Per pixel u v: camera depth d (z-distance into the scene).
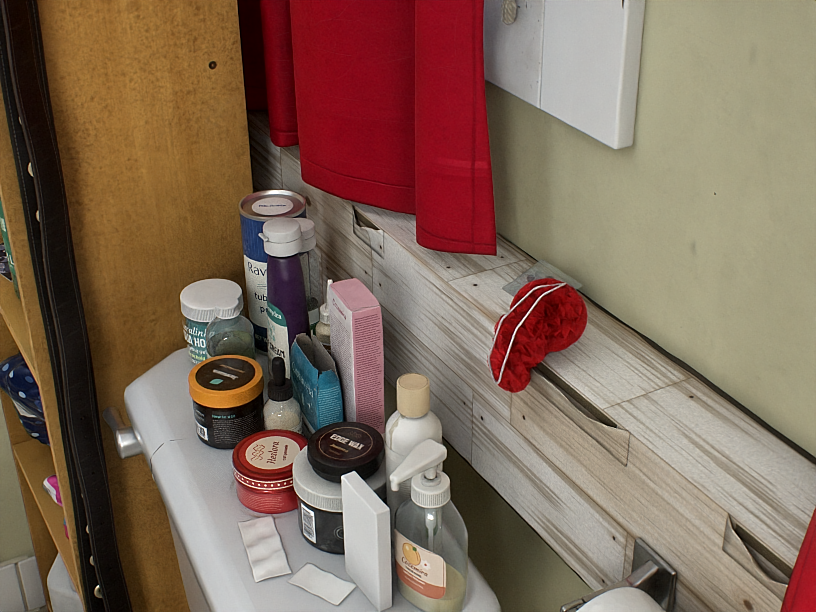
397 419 0.975
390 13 1.135
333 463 1.014
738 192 0.893
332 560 1.040
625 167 1.007
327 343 1.193
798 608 0.757
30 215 1.246
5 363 1.684
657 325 1.024
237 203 1.383
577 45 0.989
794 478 0.871
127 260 1.345
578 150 1.061
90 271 1.329
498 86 1.116
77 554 1.489
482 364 1.110
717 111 0.890
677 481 0.883
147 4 1.229
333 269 1.378
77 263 1.317
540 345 0.987
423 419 0.971
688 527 0.885
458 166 1.083
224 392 1.145
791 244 0.858
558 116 1.040
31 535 1.928
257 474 1.076
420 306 1.197
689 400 0.959
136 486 1.488
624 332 1.050
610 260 1.061
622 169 1.011
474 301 1.100
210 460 1.164
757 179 0.871
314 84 1.219
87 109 1.246
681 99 0.922
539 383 1.022
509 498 1.131
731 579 0.855
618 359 1.012
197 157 1.332
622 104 0.963
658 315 1.019
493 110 1.171
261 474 1.075
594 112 0.992
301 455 1.058
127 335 1.388
